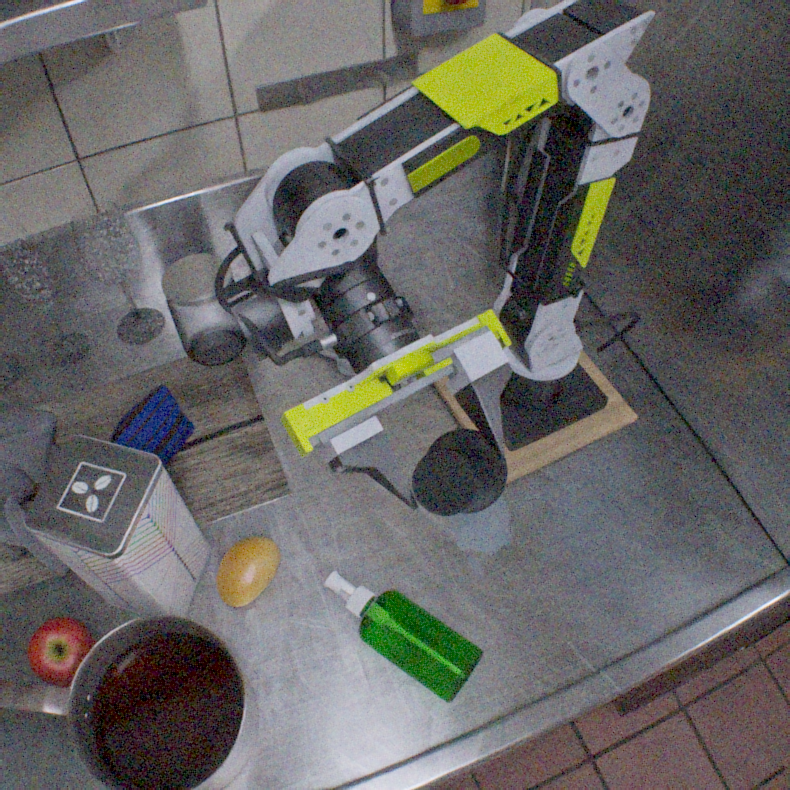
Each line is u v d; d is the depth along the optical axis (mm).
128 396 823
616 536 702
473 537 705
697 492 730
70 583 677
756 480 692
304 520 721
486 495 488
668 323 762
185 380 836
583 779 1298
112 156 764
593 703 587
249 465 761
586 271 895
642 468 751
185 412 807
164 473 554
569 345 705
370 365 461
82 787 554
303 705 605
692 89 593
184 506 609
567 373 725
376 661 630
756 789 1252
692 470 747
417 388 490
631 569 679
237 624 653
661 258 735
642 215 741
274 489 743
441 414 800
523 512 722
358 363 479
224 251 922
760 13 477
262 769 570
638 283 793
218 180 843
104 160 764
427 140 413
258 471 757
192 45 697
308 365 848
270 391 825
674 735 1340
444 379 817
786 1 445
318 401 463
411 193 435
